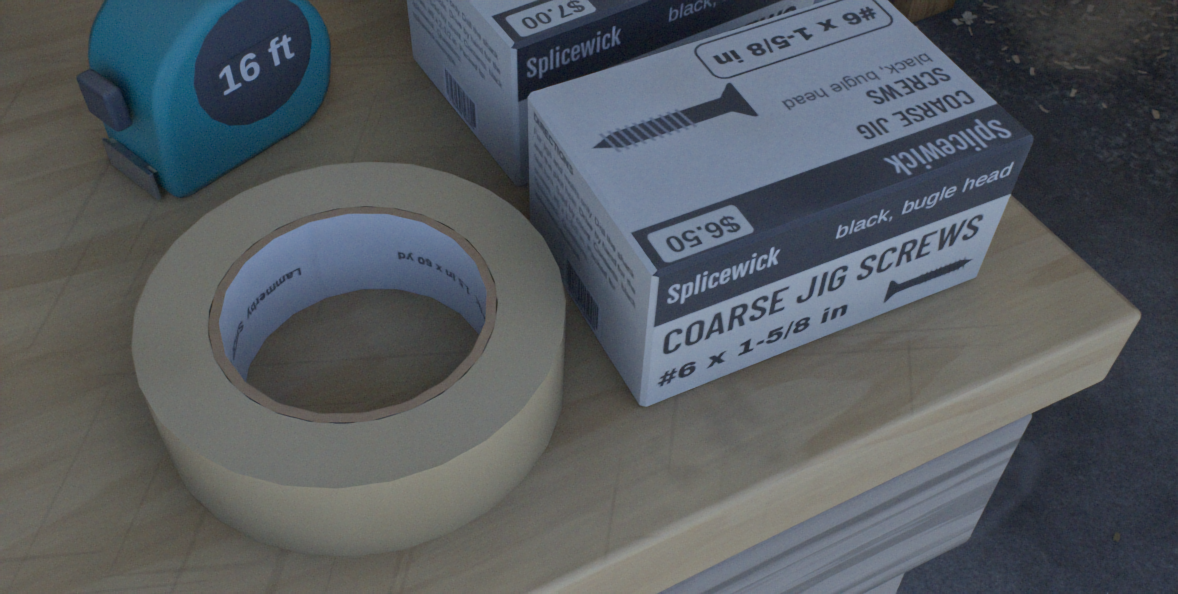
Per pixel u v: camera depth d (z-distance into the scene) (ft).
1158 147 5.680
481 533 1.158
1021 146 1.217
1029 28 6.225
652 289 1.111
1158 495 4.509
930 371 1.293
